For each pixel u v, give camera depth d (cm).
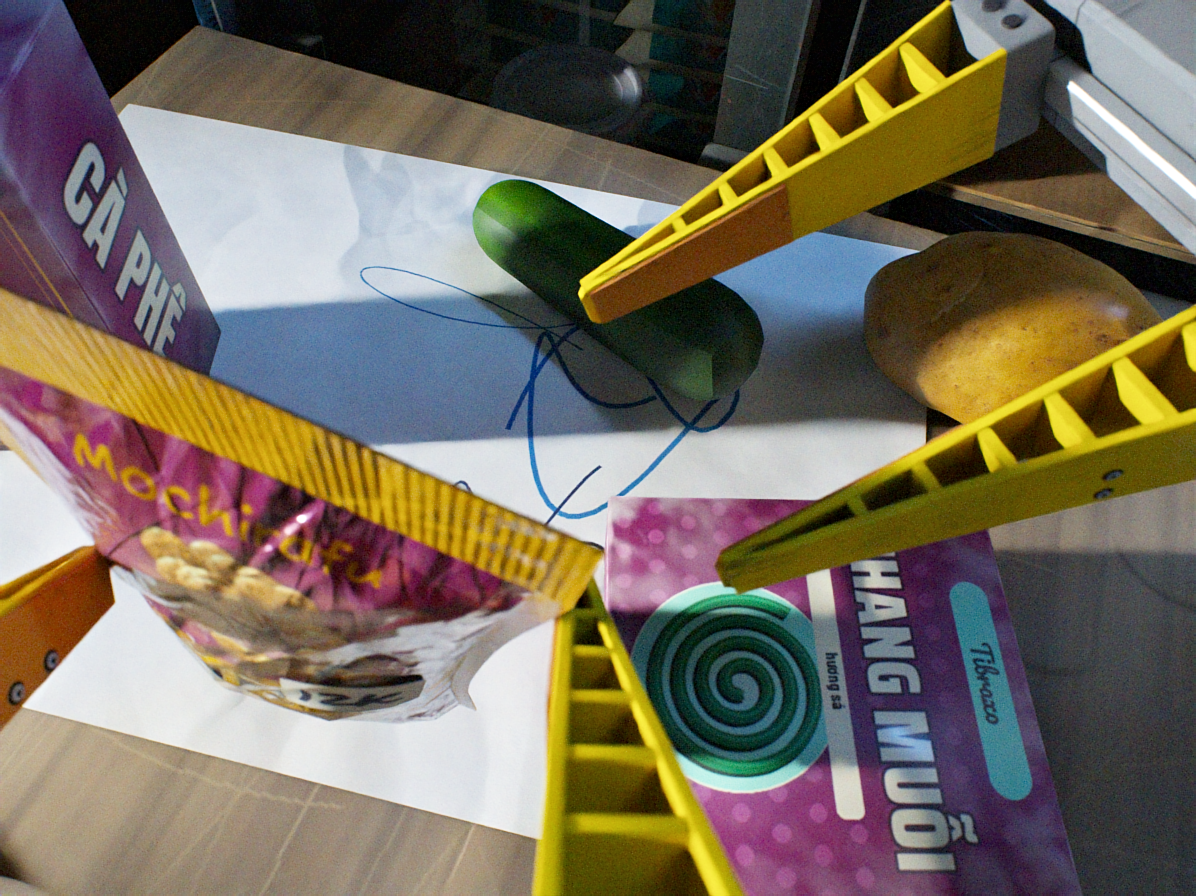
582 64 63.1
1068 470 15.8
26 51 24.6
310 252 41.5
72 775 28.3
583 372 38.2
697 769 24.9
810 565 17.2
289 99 47.9
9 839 27.2
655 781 10.9
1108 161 21.1
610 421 36.8
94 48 148.6
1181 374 16.5
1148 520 35.3
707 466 35.7
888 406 37.8
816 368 38.8
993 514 16.8
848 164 20.7
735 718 25.8
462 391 37.3
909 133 20.6
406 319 39.4
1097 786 29.4
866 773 25.0
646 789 10.9
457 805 28.2
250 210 42.9
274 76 48.9
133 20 154.2
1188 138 18.4
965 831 24.3
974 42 20.8
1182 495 36.0
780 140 20.9
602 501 34.6
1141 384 15.6
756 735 25.5
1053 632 32.4
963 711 26.1
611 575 28.2
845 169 20.7
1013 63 20.1
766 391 38.0
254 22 53.9
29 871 26.8
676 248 20.6
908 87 21.4
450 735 29.4
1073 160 48.7
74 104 26.9
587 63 63.2
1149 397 15.4
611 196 44.5
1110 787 29.4
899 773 25.1
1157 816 29.0
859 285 41.7
